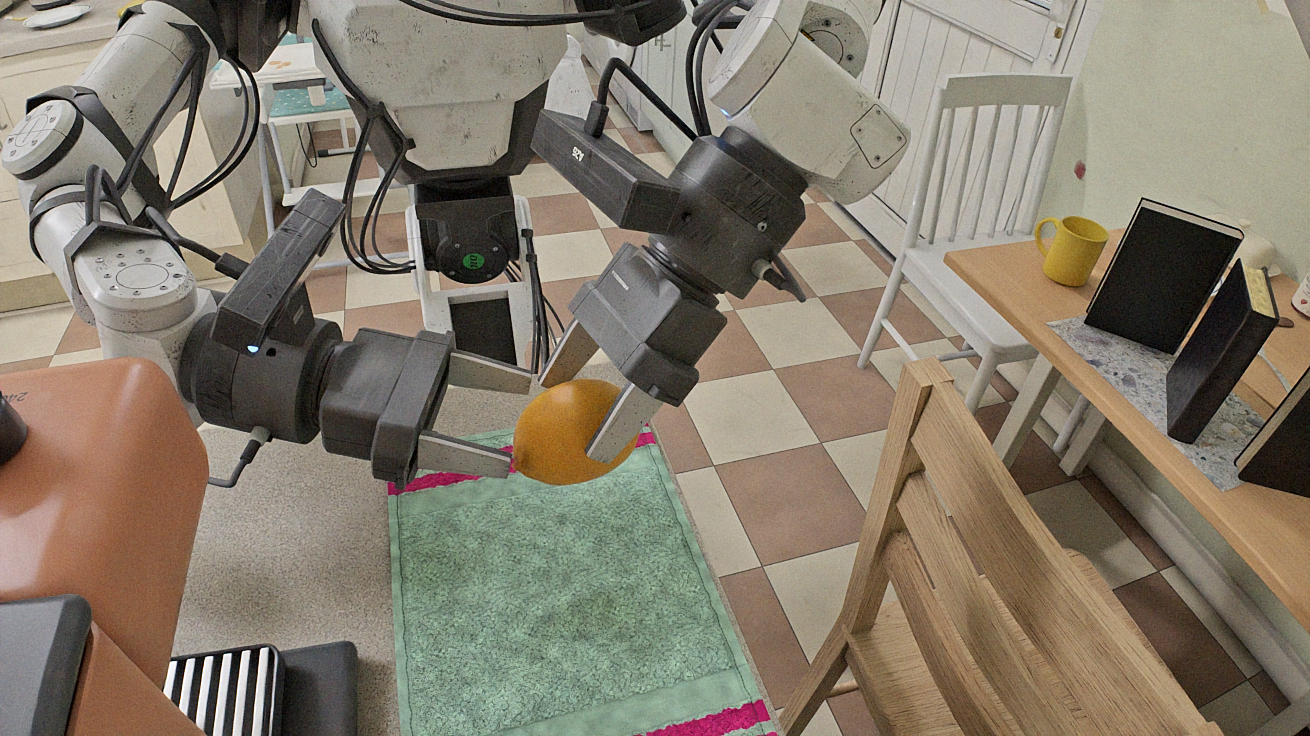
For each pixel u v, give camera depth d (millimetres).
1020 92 1634
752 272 434
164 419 265
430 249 1005
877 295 2399
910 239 1765
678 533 560
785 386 2028
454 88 758
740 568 1562
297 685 434
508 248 1022
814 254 2587
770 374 2066
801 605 1496
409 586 514
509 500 579
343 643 460
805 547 1610
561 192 2885
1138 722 435
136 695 188
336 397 443
